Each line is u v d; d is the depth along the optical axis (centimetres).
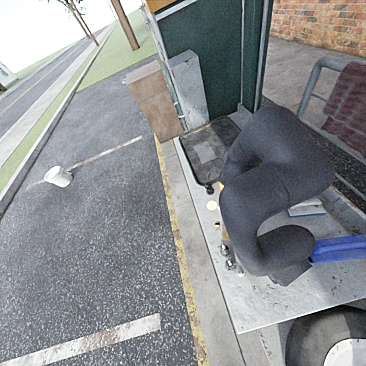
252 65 76.8
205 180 80.4
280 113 21.1
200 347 101.6
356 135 70.6
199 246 138.6
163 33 80.7
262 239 33.5
